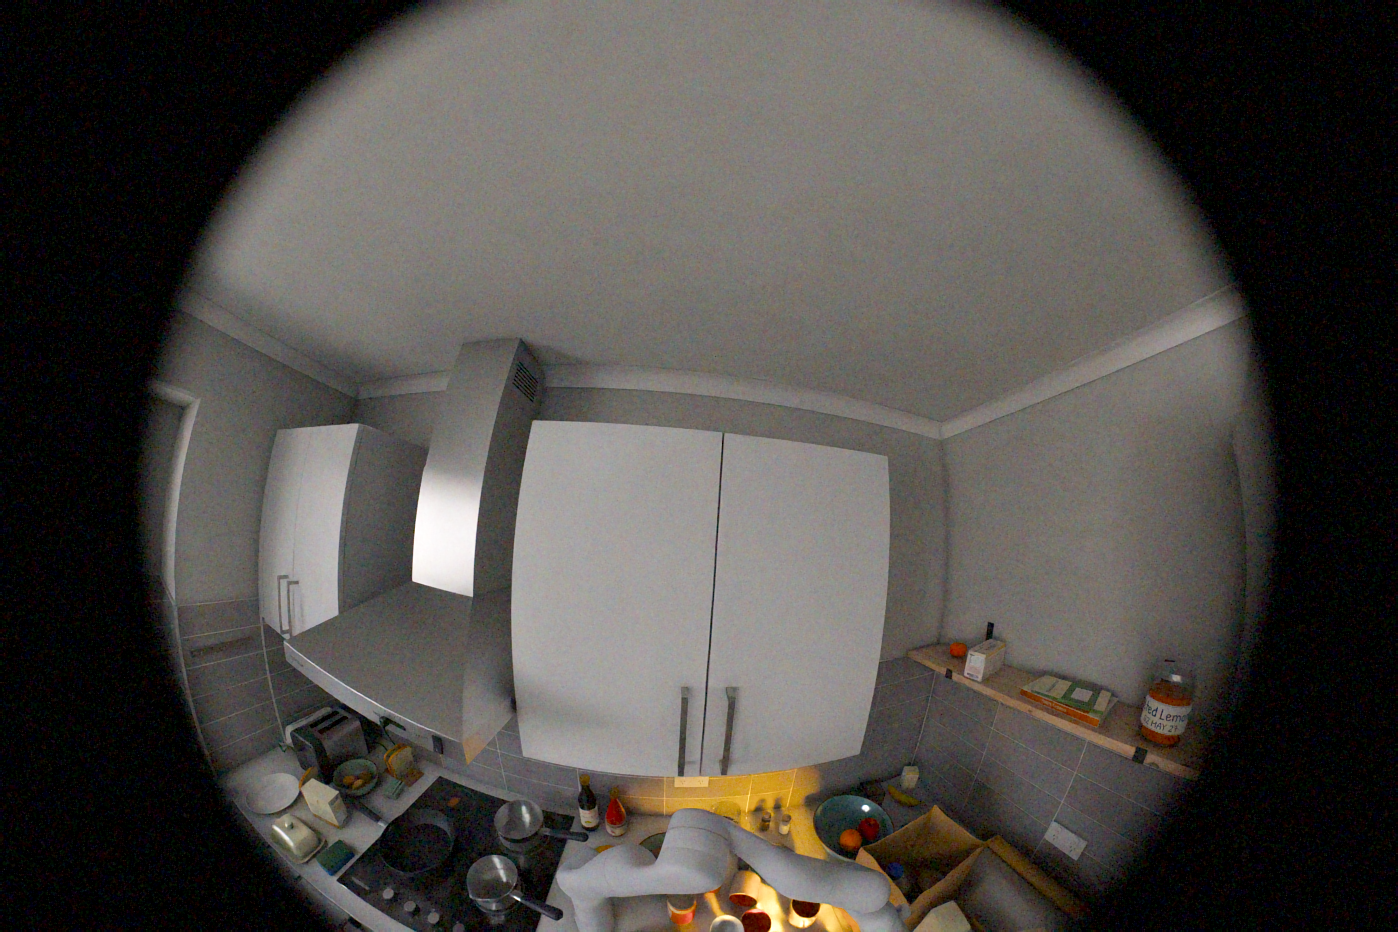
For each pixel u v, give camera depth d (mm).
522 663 413
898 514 884
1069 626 380
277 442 346
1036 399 524
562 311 538
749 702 450
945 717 698
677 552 474
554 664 422
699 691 445
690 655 452
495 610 553
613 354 726
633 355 733
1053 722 262
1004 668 527
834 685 471
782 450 519
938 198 210
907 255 325
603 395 822
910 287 389
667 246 386
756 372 791
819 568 498
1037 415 530
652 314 567
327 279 221
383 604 399
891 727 770
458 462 555
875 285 410
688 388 847
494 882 251
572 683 420
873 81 97
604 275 446
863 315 497
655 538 473
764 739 442
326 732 297
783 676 464
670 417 835
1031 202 141
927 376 654
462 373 583
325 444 390
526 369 680
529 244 346
